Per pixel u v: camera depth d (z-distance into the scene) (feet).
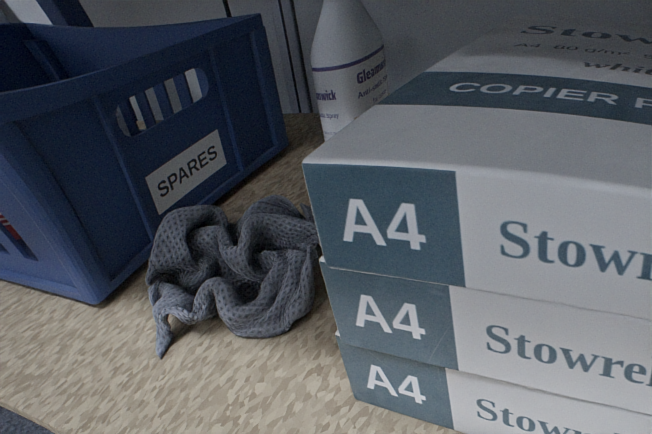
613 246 0.592
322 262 0.783
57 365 1.162
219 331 1.211
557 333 0.718
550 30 1.124
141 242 1.406
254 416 1.022
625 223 0.568
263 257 1.268
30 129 1.037
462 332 0.779
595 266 0.618
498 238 0.634
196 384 1.091
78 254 1.190
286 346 1.160
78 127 1.125
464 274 0.686
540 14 1.946
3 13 2.922
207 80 1.465
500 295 0.709
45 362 1.174
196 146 1.509
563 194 0.569
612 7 1.824
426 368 0.887
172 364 1.140
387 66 2.342
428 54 2.237
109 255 1.304
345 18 1.332
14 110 0.994
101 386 1.100
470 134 0.653
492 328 0.753
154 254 1.190
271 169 1.847
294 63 2.461
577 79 0.818
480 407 0.901
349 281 0.789
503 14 1.997
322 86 1.420
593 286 0.637
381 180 0.626
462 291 0.727
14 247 1.292
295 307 1.169
